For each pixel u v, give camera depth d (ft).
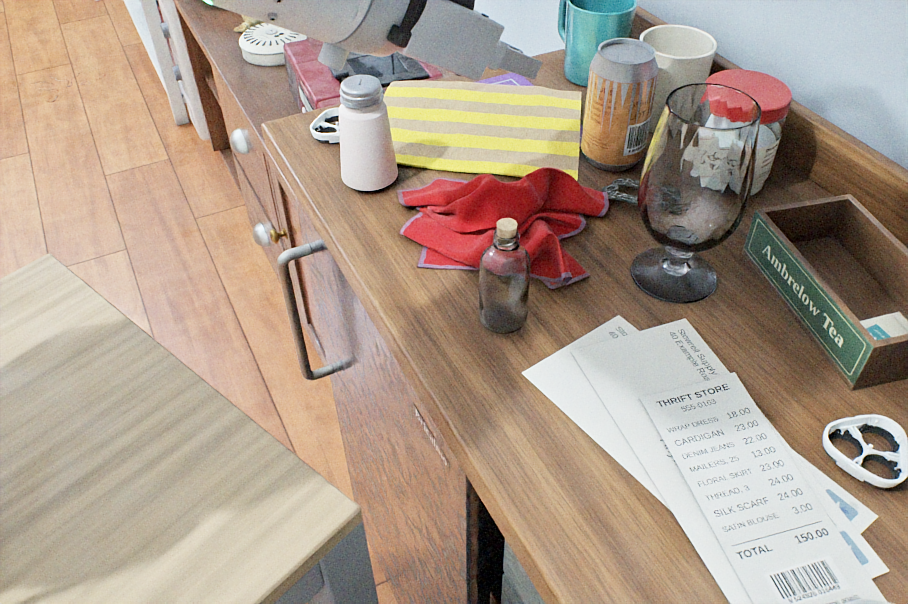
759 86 2.370
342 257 2.345
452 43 1.870
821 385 1.949
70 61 9.407
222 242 6.825
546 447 1.822
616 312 2.147
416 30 1.788
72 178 7.574
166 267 6.589
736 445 1.802
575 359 2.020
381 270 2.283
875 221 2.169
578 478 1.759
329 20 1.645
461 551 2.406
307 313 5.218
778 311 2.143
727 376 1.945
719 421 1.853
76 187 7.462
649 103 2.474
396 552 3.657
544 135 2.777
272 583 1.478
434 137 2.784
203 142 8.019
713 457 1.779
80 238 6.889
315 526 1.566
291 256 3.027
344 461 5.148
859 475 1.721
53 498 1.616
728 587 1.560
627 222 2.438
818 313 2.009
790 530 1.645
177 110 8.158
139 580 1.483
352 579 1.723
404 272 2.275
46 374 1.867
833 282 2.199
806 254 2.289
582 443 1.829
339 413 3.841
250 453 1.697
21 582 1.480
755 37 2.759
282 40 4.871
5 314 2.020
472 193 2.312
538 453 1.810
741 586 1.561
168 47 7.714
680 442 1.811
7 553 1.524
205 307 6.228
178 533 1.556
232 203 7.242
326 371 3.538
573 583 1.577
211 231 6.940
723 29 2.886
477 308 2.163
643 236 2.387
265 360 5.808
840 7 2.406
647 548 1.631
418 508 2.806
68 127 8.277
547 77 3.129
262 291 6.360
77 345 1.937
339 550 1.610
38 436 1.733
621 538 1.649
